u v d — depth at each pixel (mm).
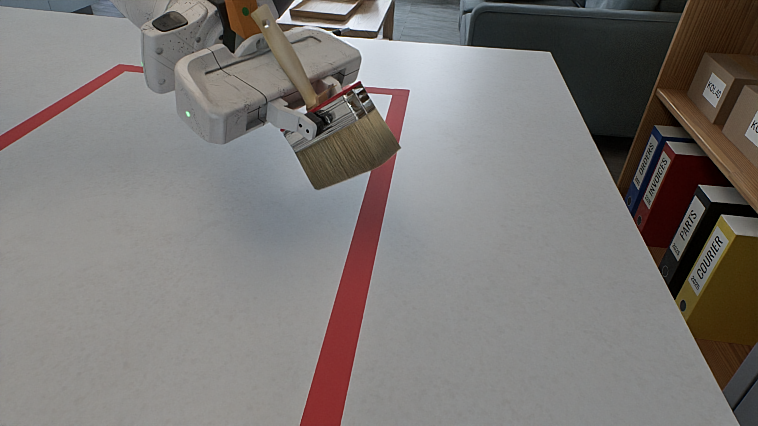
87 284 463
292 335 422
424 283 480
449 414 368
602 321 449
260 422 358
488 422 364
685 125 1304
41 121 725
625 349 425
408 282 480
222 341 415
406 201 594
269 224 547
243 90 446
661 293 482
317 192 603
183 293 458
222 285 468
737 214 1184
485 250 524
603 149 2251
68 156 649
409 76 936
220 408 366
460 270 497
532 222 569
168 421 356
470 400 378
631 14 1801
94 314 434
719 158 1142
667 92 1464
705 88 1348
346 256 508
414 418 364
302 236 532
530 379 396
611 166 2127
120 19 1155
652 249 1529
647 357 419
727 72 1257
